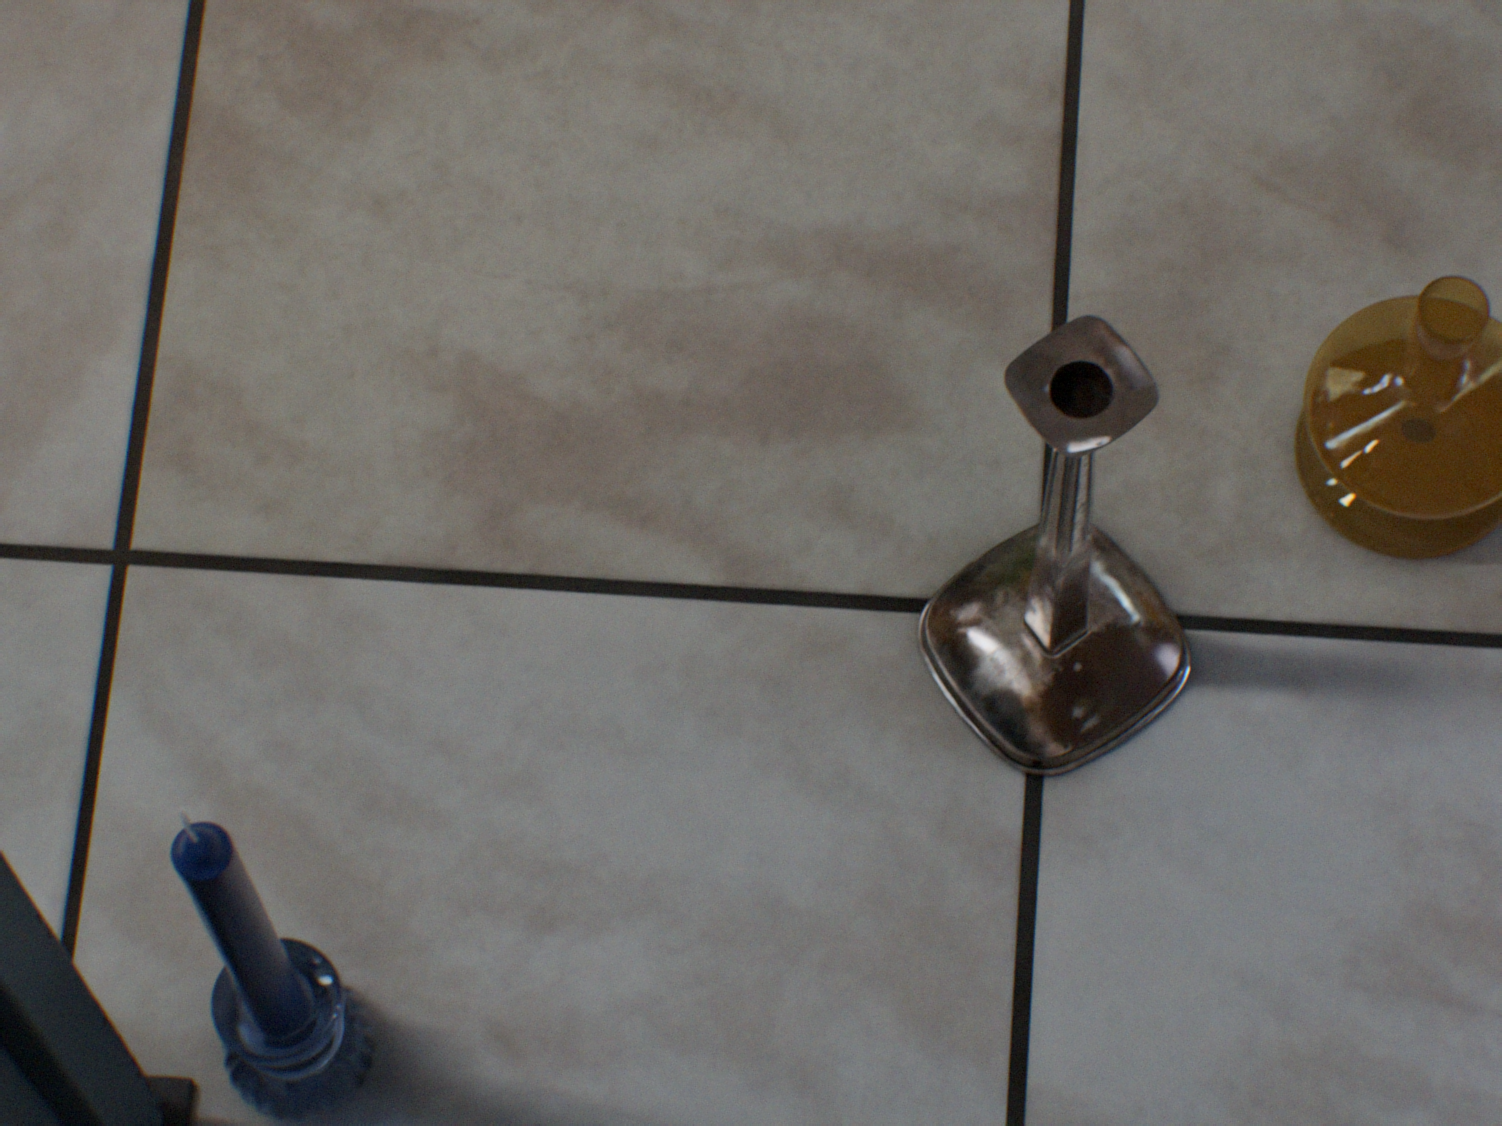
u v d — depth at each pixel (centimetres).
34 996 150.3
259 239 191.3
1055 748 180.0
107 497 187.0
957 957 178.4
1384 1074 176.1
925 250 190.1
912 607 184.3
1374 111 191.9
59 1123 163.6
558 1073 177.1
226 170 192.6
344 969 179.0
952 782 181.2
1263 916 178.7
